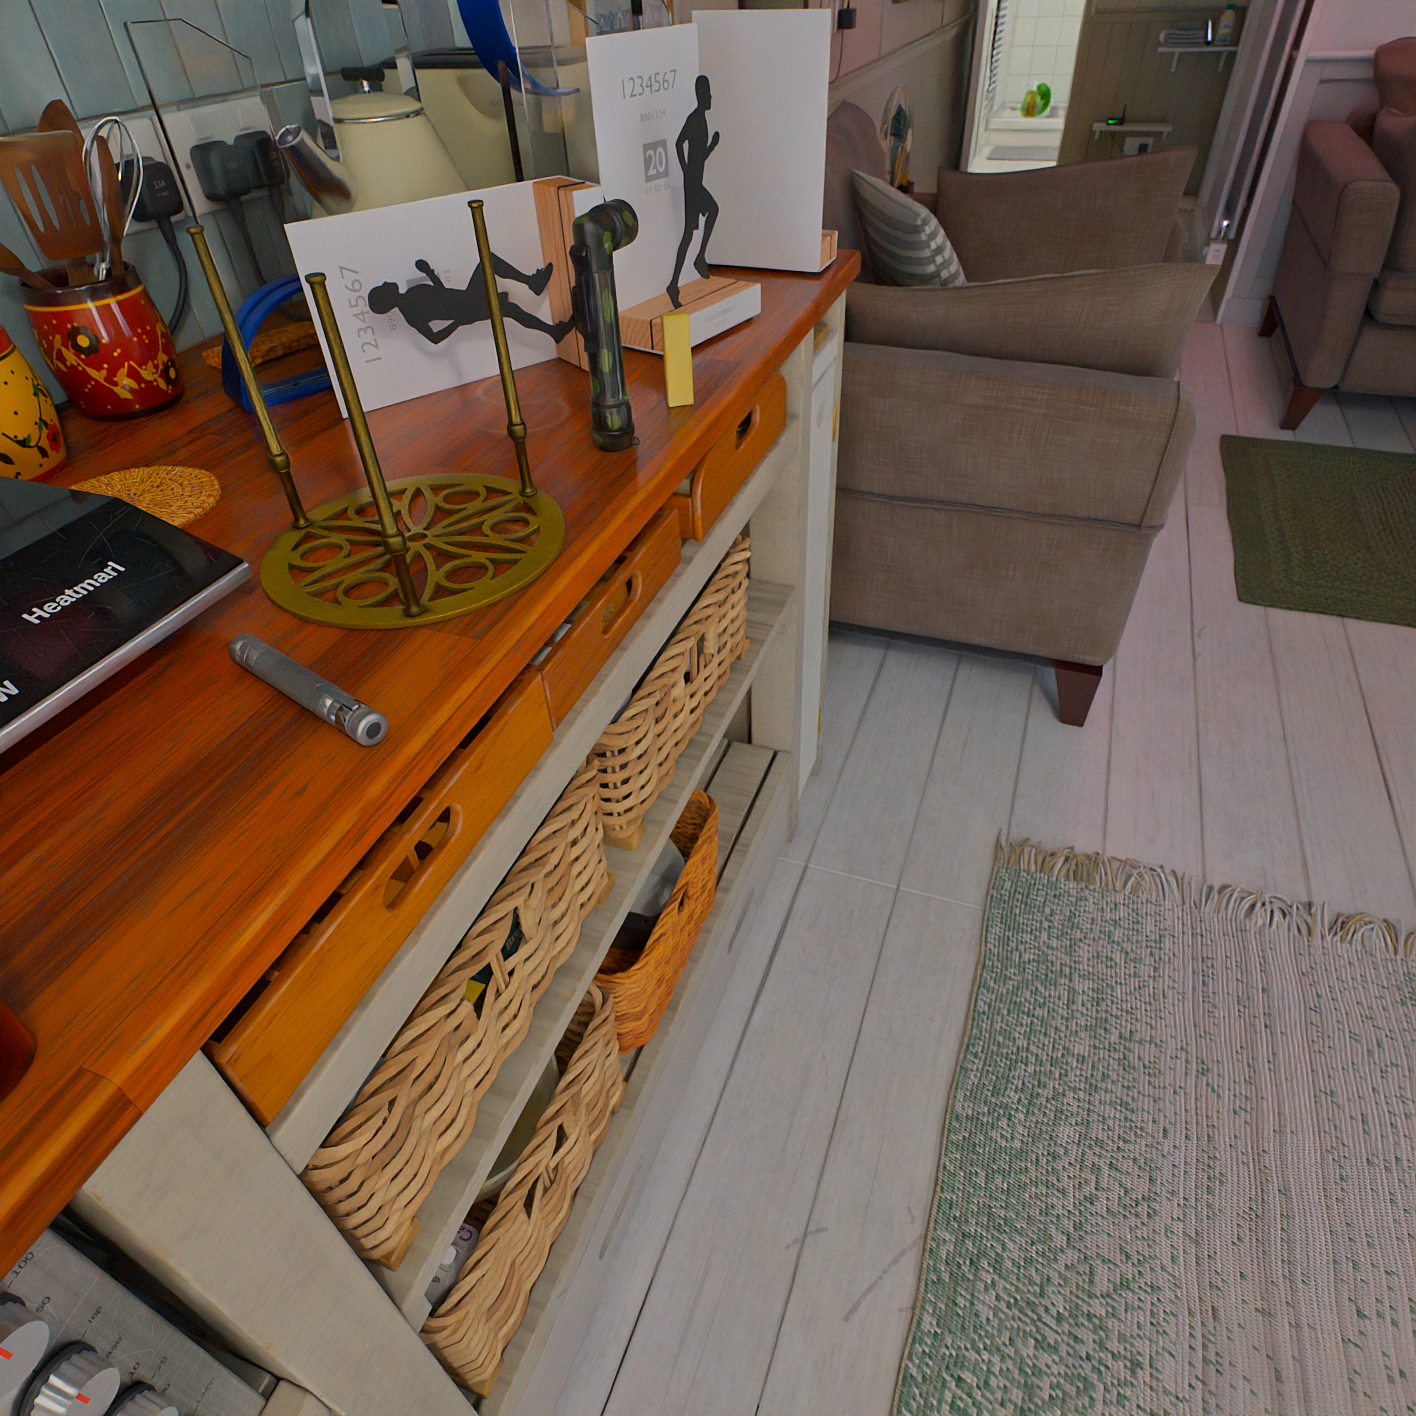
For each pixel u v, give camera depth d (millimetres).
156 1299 1081
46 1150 309
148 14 844
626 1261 1093
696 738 1017
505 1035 701
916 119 4159
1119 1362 992
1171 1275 1054
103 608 484
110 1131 330
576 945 812
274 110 990
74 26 788
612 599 784
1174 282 1331
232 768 451
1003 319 1437
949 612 1733
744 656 1130
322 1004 467
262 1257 449
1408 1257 1058
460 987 605
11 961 367
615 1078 967
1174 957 1376
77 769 455
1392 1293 1031
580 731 682
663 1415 977
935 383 1419
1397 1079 1221
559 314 849
